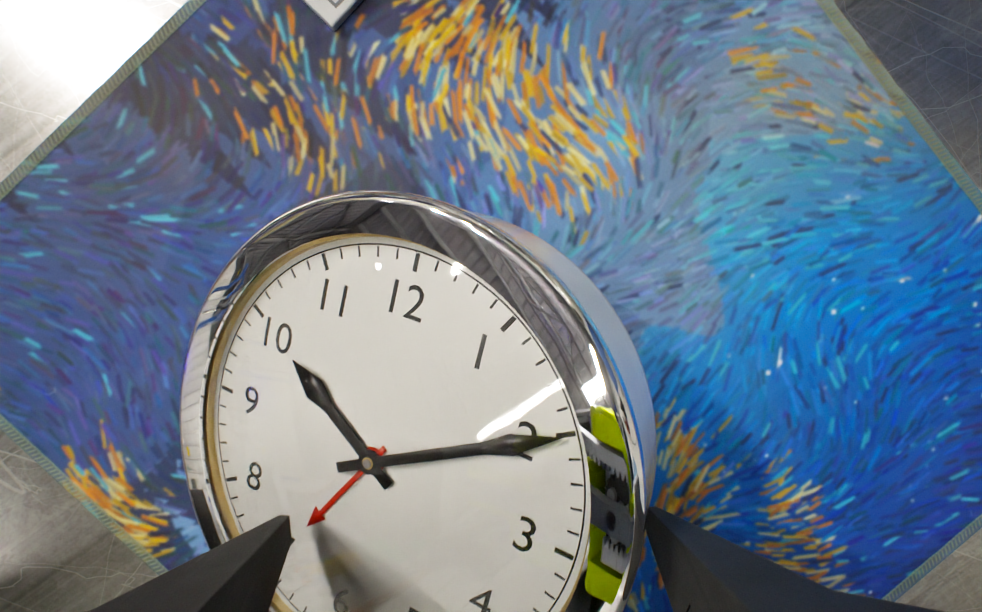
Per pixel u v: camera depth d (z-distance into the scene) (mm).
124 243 176
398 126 176
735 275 185
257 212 177
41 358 179
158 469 184
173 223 176
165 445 183
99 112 171
